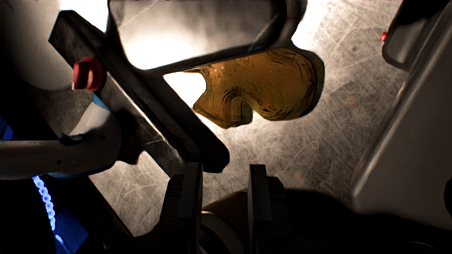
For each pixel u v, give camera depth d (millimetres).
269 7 112
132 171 435
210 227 275
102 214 503
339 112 302
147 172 423
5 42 462
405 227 129
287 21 115
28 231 509
